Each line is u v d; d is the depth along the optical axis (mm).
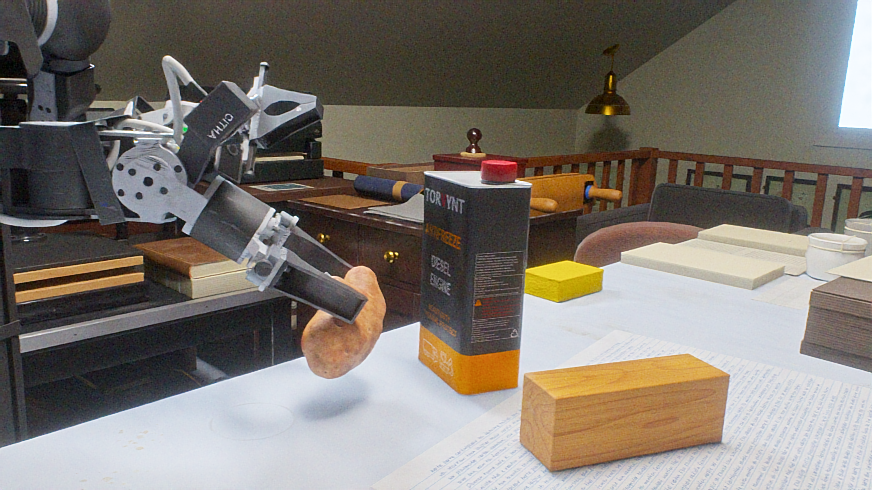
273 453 530
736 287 1064
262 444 542
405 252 1814
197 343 1750
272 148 2445
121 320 1549
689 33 4923
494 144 4879
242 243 584
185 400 612
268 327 1918
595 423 523
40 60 833
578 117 5594
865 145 4281
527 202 628
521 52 4112
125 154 556
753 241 1349
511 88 4591
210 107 555
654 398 539
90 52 938
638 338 817
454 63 3896
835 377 724
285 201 2345
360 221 1889
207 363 2817
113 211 582
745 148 4767
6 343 866
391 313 1890
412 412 607
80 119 1014
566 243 2166
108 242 1701
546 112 5275
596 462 531
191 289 1708
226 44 2878
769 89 4619
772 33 4564
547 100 5095
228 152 1014
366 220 1872
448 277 651
